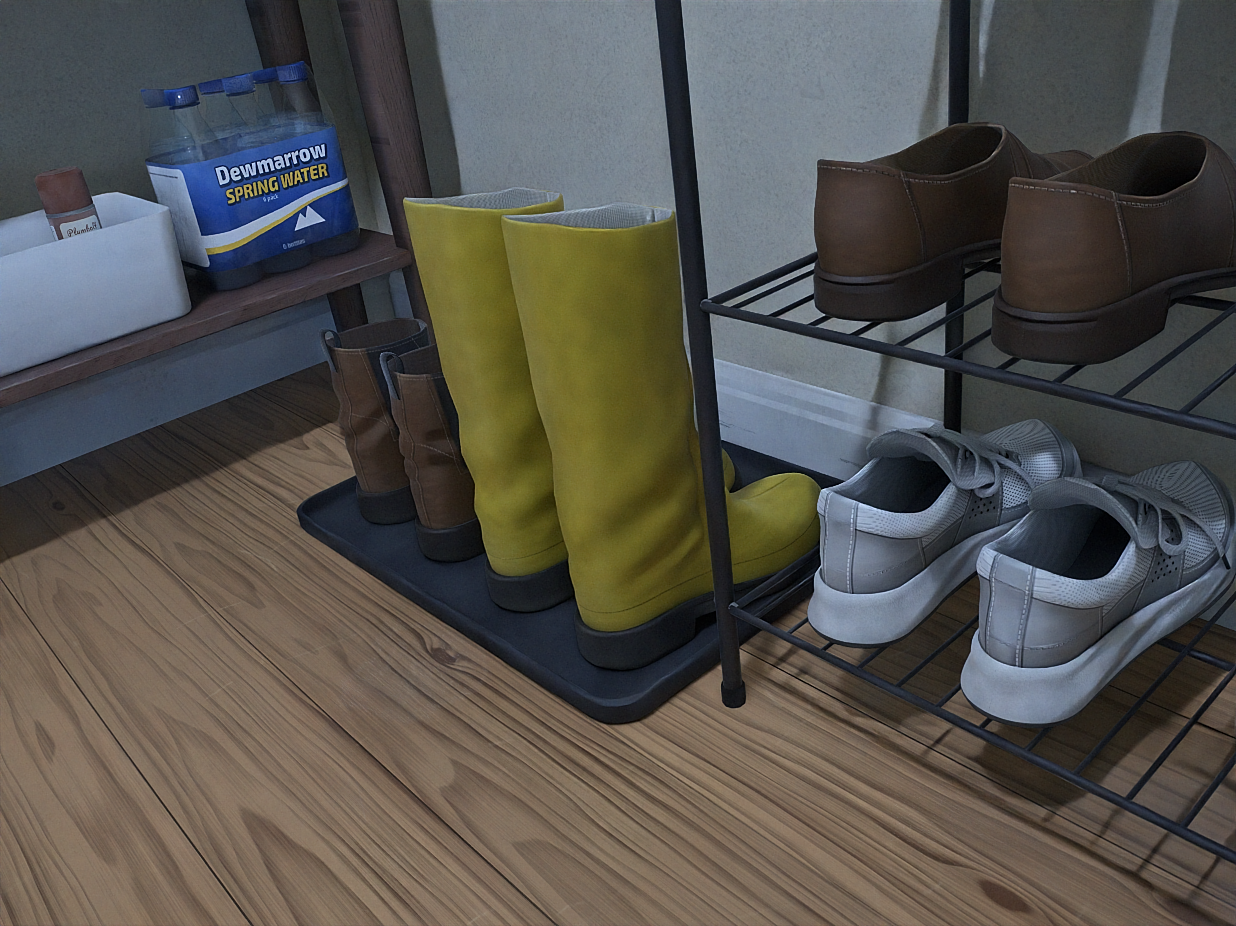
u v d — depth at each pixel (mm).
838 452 1001
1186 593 634
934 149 620
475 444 825
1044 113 737
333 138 1198
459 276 753
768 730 741
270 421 1349
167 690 870
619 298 678
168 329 1075
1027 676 571
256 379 1460
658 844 663
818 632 673
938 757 697
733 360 1081
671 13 551
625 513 750
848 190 530
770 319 585
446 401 910
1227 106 647
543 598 888
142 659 914
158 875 691
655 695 766
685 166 587
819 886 619
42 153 1220
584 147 1122
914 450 684
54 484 1263
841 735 727
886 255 538
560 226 646
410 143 1178
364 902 651
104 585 1035
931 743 709
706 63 950
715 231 1026
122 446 1339
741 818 673
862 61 829
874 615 654
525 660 813
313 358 1508
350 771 757
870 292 544
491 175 1270
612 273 669
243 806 739
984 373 493
